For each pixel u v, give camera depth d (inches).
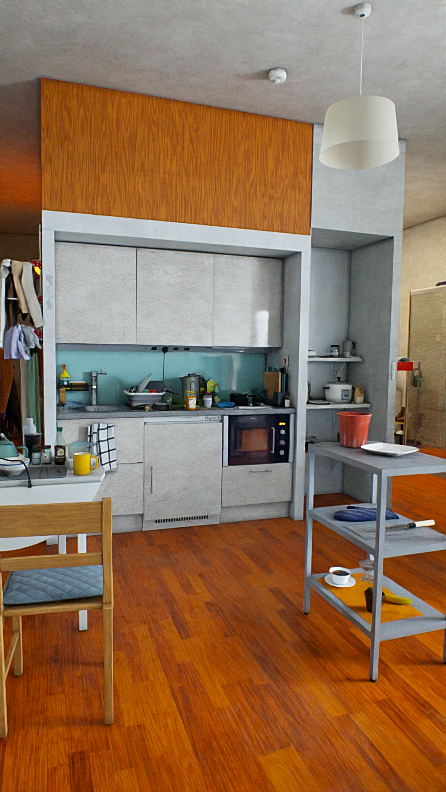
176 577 119.47
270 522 159.88
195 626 97.94
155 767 63.97
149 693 78.20
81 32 110.08
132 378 166.68
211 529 152.73
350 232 160.82
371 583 99.60
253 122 147.14
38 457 101.62
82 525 66.99
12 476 91.54
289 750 67.10
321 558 131.87
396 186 163.56
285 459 161.36
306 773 63.34
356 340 185.95
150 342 154.60
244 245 148.96
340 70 123.70
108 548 68.33
